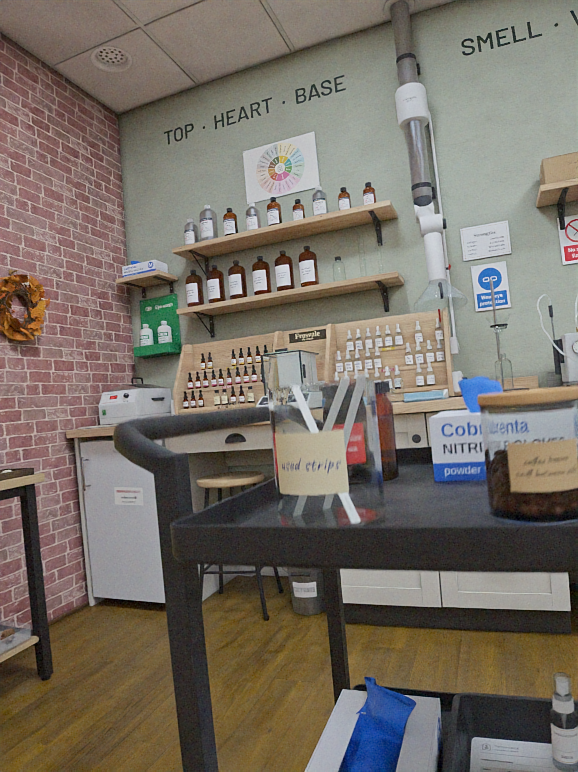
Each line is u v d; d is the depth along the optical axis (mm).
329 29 2582
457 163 2448
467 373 2438
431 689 1566
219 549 334
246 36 2582
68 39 2462
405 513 423
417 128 2377
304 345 2594
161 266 2922
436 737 543
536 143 2319
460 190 2444
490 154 2393
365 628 2045
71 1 2223
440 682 1600
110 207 3040
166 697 1653
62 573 2442
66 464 2541
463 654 1759
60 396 2548
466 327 2438
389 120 2565
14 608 2171
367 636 1973
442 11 2464
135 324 3127
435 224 2040
